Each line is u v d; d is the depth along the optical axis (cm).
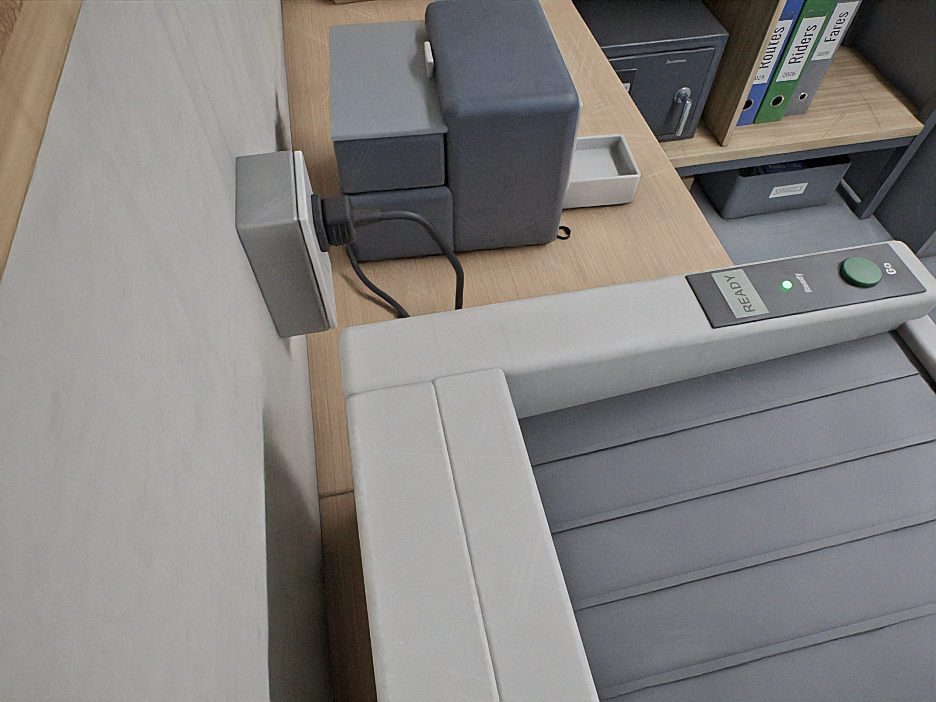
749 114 160.4
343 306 65.5
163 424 21.6
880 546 31.8
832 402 36.4
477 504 28.7
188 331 26.0
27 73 13.7
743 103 147.9
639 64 138.2
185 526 22.0
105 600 15.8
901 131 163.9
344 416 58.0
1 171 12.1
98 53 21.4
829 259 37.8
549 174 61.5
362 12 100.8
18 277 14.4
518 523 28.2
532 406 36.7
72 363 16.1
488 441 30.5
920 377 36.8
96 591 15.4
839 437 35.2
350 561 50.3
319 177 77.3
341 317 64.7
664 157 80.5
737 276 36.8
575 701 24.1
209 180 34.0
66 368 15.8
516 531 28.0
